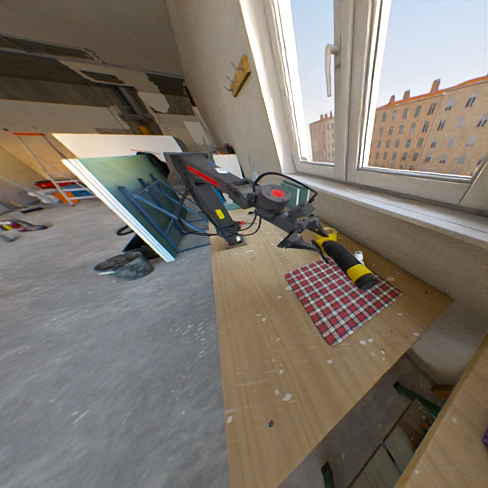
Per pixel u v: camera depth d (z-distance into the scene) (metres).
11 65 2.674
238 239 0.664
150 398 0.717
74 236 2.108
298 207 0.320
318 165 0.828
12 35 1.994
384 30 0.386
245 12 0.628
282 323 0.372
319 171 0.844
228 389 0.271
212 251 0.641
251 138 1.325
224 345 0.332
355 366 0.297
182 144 3.362
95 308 1.133
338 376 0.284
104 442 0.610
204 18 0.965
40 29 1.901
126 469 0.557
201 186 0.462
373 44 0.395
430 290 0.452
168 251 1.544
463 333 0.465
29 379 0.782
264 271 0.532
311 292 0.449
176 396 0.721
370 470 0.439
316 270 0.530
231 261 0.582
